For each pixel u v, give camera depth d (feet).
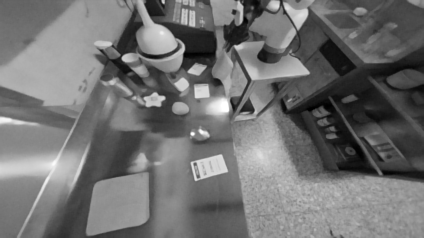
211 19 2.042
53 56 1.189
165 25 1.743
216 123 1.568
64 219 1.078
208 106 1.688
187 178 1.259
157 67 1.734
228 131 1.520
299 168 4.051
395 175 2.563
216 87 1.856
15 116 0.967
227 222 1.101
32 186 0.749
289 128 4.738
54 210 1.062
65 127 0.935
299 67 2.178
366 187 3.839
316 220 3.411
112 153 1.356
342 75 2.774
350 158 3.503
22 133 0.903
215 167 1.314
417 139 2.645
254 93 5.520
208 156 1.370
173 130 1.506
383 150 2.783
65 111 1.001
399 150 2.912
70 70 1.328
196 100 1.722
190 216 1.113
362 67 2.462
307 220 3.405
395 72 2.705
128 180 1.189
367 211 3.543
